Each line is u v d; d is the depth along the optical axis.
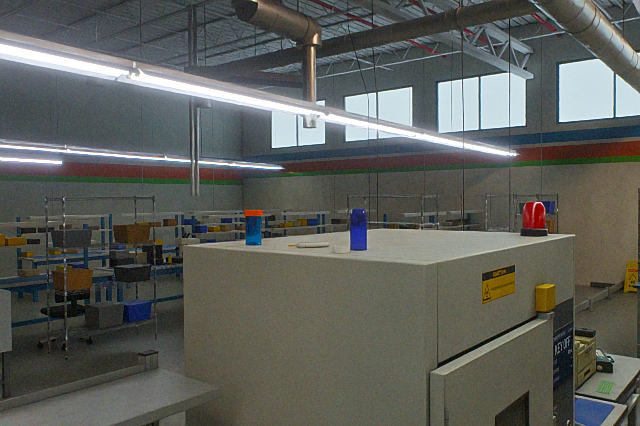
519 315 1.420
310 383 1.229
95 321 6.822
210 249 1.434
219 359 1.421
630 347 6.827
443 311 1.101
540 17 10.579
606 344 6.975
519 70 11.409
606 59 6.630
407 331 1.070
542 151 11.972
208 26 12.079
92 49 13.528
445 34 8.908
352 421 1.158
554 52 11.770
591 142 11.355
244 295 1.357
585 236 11.469
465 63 13.035
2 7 10.780
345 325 1.164
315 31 5.844
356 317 1.145
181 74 4.363
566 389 1.737
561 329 1.679
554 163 11.821
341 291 1.168
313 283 1.216
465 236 1.754
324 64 15.596
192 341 1.490
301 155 16.318
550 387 1.515
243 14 5.188
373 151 14.719
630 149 10.911
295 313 1.252
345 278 1.161
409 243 1.505
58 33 12.486
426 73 13.683
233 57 14.737
